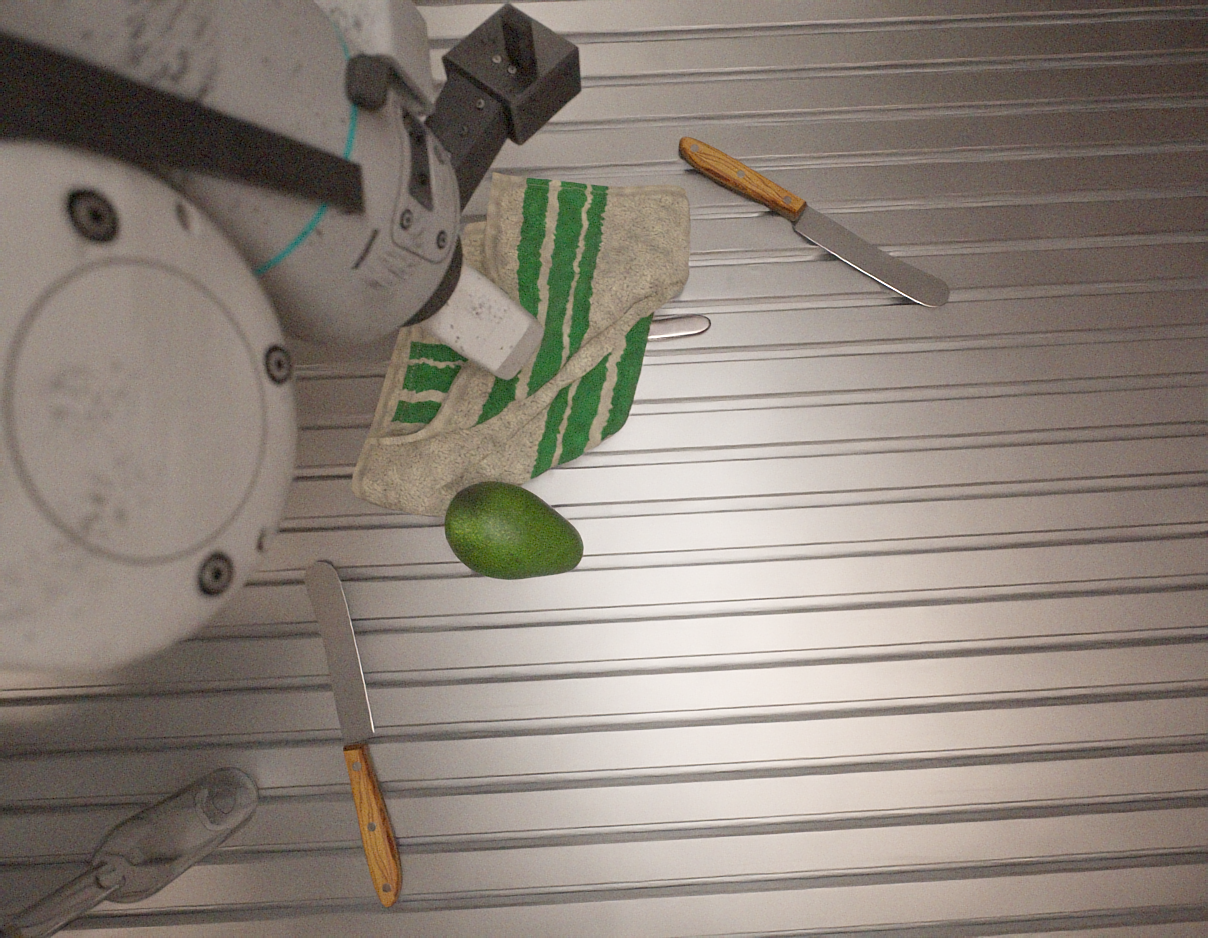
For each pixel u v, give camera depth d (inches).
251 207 7.09
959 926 17.56
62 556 4.73
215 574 6.01
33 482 4.54
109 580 5.07
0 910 17.03
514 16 10.78
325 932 17.04
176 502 5.62
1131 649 18.08
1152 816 17.57
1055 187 19.66
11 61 4.53
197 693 18.00
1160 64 20.16
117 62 5.33
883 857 17.39
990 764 17.70
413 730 18.11
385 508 18.36
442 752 17.60
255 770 17.50
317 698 17.74
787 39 20.15
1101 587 18.75
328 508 18.34
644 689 17.84
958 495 19.02
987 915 17.24
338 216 8.08
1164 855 17.90
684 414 18.75
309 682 18.24
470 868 17.26
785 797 17.55
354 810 17.41
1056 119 19.92
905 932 17.43
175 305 5.63
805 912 17.21
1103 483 19.10
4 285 4.40
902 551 18.82
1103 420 18.84
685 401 19.08
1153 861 17.58
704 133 19.76
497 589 18.12
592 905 17.18
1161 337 19.63
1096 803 18.05
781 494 18.54
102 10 5.09
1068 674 17.99
